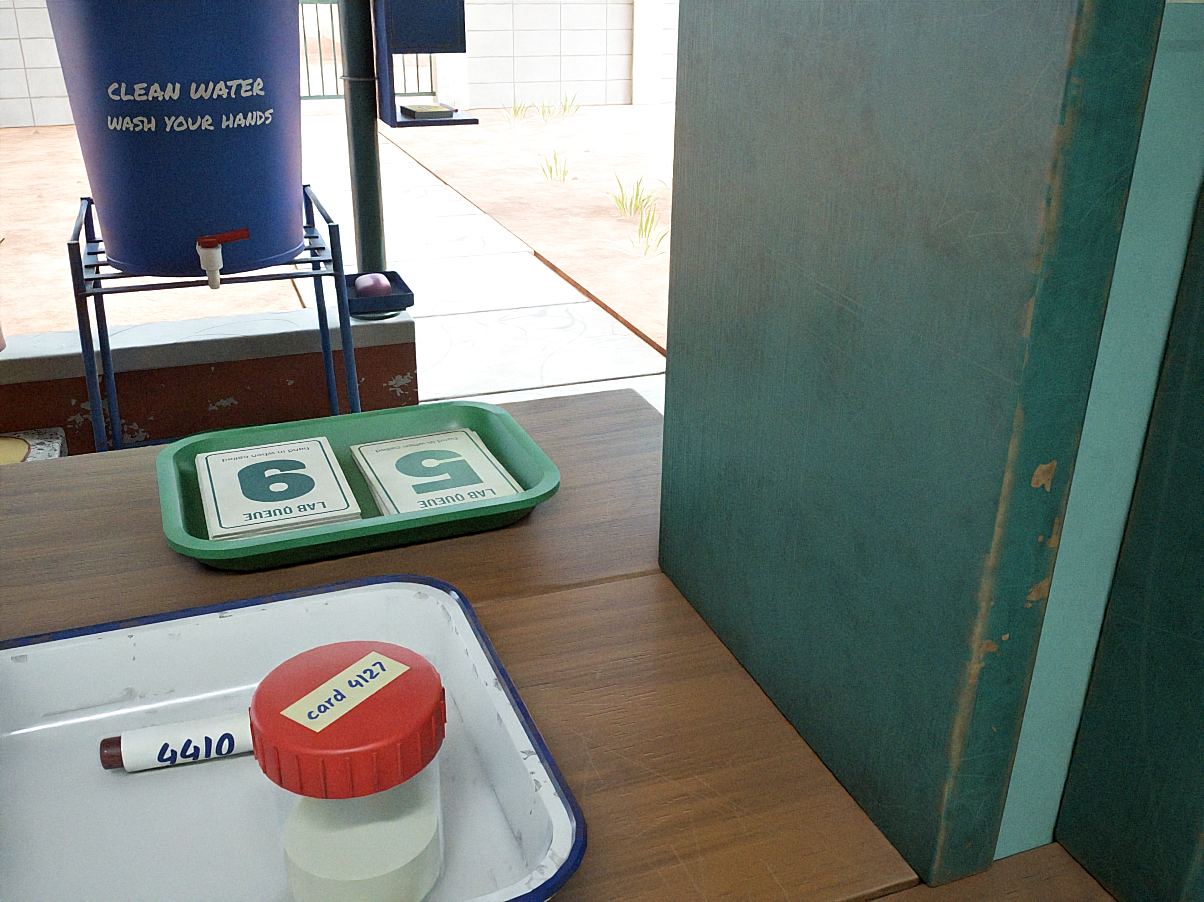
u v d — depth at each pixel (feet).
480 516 1.576
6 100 28.829
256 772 1.125
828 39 0.969
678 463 1.413
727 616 1.334
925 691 0.962
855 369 1.000
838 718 1.113
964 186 0.827
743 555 1.270
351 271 15.944
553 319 13.941
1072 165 0.740
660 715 1.230
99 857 1.013
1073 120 0.726
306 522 1.521
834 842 1.054
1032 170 0.758
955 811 0.965
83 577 1.484
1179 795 0.901
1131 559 0.919
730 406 1.250
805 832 1.066
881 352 0.958
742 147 1.143
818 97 0.996
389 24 6.534
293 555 1.493
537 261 16.583
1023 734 0.989
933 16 0.833
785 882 1.008
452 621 1.222
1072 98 0.720
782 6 1.032
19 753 1.144
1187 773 0.891
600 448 1.899
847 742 1.102
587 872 1.016
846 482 1.040
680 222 1.310
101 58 5.188
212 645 1.220
